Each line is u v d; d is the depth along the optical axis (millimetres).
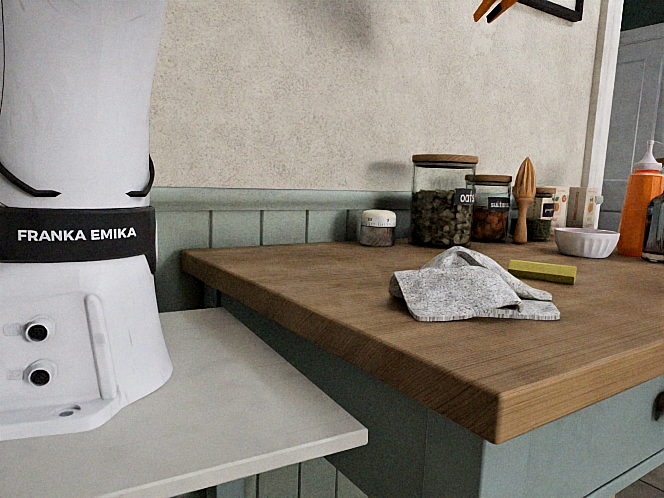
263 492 910
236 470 289
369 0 897
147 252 378
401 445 396
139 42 331
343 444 324
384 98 947
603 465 432
